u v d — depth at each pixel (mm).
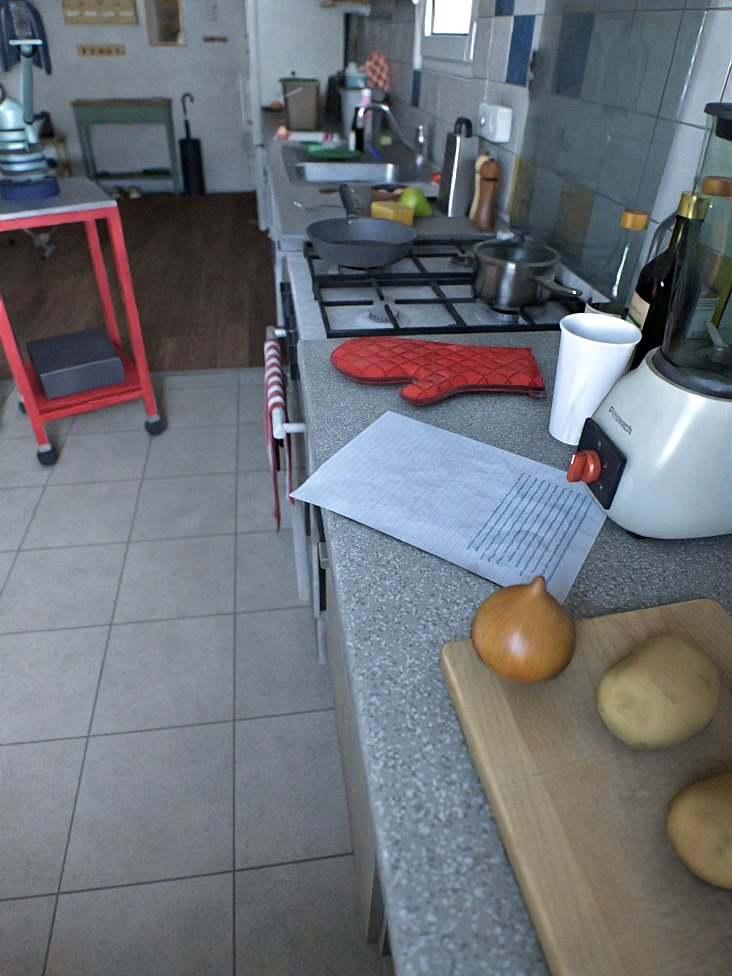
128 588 1722
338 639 1070
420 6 2302
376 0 3040
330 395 815
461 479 672
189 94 5058
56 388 2108
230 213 5156
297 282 1278
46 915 1069
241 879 1137
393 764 410
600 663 455
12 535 1877
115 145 5445
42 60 4961
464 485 663
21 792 1248
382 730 430
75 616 1633
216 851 1176
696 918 319
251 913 1091
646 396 572
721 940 310
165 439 2337
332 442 724
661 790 377
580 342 656
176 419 2456
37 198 1835
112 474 2148
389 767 408
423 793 394
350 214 1399
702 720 380
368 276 1229
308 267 1360
